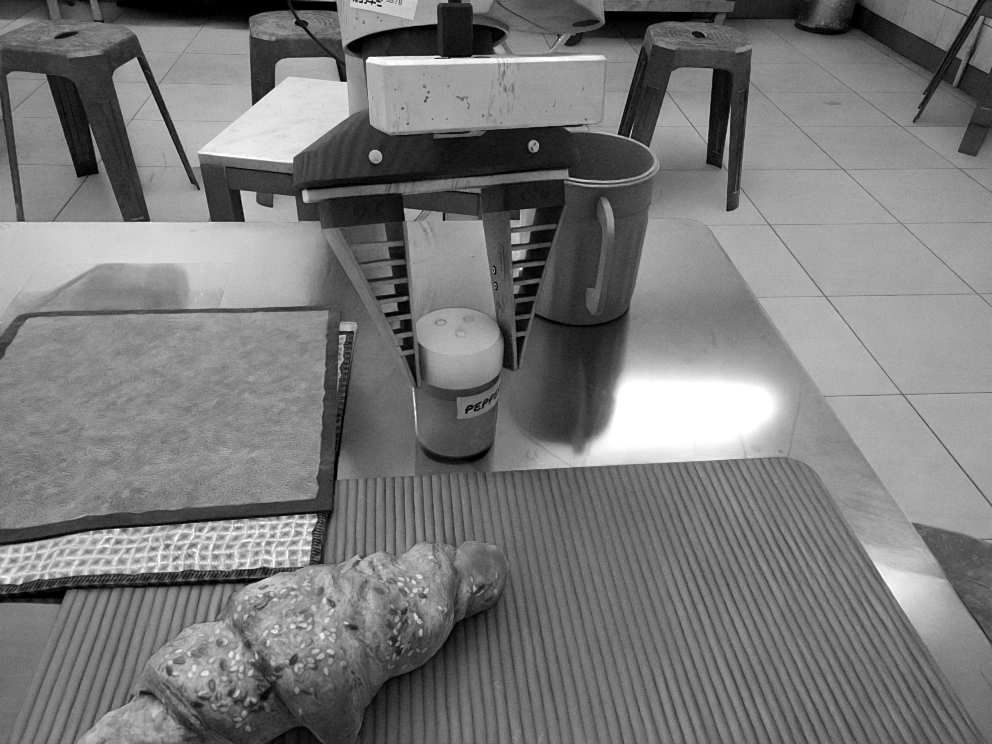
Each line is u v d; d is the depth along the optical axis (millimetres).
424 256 589
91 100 1962
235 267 564
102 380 447
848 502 405
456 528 375
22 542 357
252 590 290
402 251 364
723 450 432
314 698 269
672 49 2204
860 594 355
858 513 399
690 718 305
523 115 308
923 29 3703
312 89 1241
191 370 456
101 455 399
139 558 349
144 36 3600
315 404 437
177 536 358
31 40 1967
